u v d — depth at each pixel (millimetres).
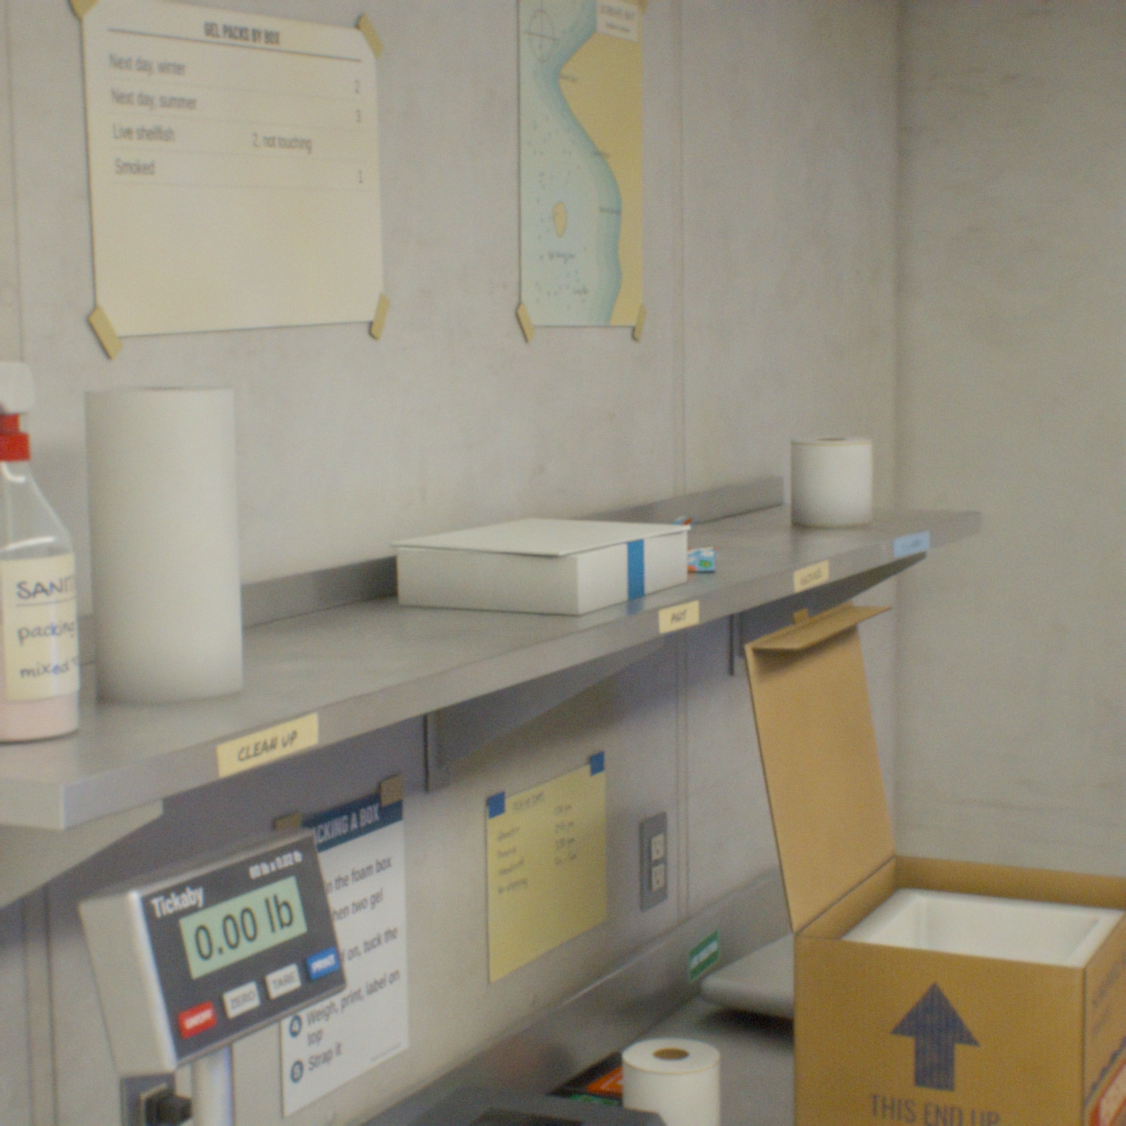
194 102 1915
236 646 1673
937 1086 2230
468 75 2322
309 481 2100
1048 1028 2174
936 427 3500
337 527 2145
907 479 3533
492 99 2368
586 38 2541
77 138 1790
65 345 1789
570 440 2559
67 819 1368
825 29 3188
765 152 3018
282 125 2030
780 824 2285
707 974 2918
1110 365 3359
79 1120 1848
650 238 2719
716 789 2970
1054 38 3342
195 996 1530
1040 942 2488
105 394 1616
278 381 2049
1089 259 3355
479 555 2086
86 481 1819
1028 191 3387
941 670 3542
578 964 2637
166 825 1932
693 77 2806
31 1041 1791
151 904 1511
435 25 2260
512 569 2072
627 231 2655
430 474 2291
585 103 2546
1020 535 3455
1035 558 3448
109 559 1632
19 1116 1782
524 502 2470
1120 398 3357
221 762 1503
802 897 2311
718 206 2891
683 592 2199
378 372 2196
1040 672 3465
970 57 3406
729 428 2954
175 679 1635
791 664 2375
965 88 3415
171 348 1908
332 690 1676
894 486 3532
